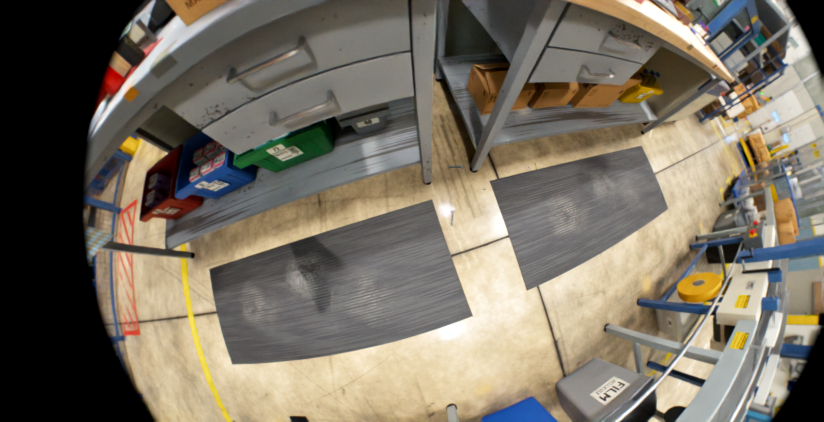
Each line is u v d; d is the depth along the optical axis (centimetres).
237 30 11.2
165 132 48.6
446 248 93.1
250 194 66.4
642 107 123.0
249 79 19.7
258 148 51.6
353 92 33.5
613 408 46.4
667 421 29.0
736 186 140.4
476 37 102.5
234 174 55.8
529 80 46.5
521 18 38.4
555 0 24.9
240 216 63.0
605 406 49.6
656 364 81.0
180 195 41.0
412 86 38.0
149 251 34.8
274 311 70.7
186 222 54.4
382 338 77.6
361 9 19.4
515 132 92.6
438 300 86.3
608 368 71.3
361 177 77.3
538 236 101.0
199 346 50.2
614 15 24.7
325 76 27.3
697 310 57.9
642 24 26.4
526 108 98.2
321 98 31.2
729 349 28.0
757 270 40.5
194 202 53.8
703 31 54.8
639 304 96.6
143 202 33.1
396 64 31.3
